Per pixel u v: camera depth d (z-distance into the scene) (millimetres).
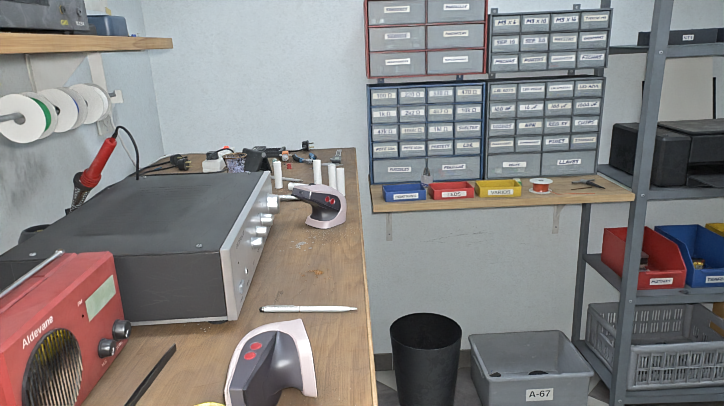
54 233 735
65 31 799
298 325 553
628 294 1647
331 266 864
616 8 1741
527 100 1667
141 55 1675
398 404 1902
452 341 1914
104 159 1020
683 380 1778
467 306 2034
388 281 1995
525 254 1979
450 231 1945
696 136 1526
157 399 555
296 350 527
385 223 1929
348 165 1568
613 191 1557
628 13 1746
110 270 616
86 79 1320
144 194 915
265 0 1702
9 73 1028
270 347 524
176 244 678
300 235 1009
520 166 1728
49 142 1148
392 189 1609
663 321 2040
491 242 1962
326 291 778
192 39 1729
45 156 1131
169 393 564
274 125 1816
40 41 660
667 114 1780
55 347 504
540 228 1951
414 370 1768
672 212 1948
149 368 609
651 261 1860
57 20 737
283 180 1424
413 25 1593
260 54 1748
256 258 846
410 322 1960
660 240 1801
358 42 1746
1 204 987
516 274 2002
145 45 996
